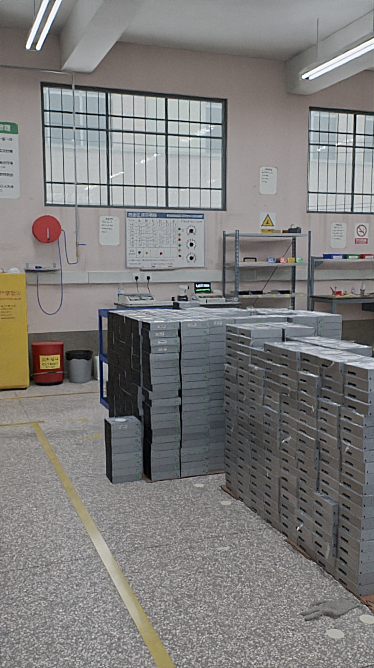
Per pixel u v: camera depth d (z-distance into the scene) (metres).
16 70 6.247
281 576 2.519
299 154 7.396
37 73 6.316
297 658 2.008
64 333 6.677
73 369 6.433
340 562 2.446
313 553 2.643
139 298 6.385
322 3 5.608
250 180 7.220
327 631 2.151
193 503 3.267
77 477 3.661
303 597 2.365
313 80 6.746
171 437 3.598
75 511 3.169
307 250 7.569
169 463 3.608
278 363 2.838
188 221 7.006
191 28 6.189
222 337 3.676
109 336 4.283
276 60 7.172
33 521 3.052
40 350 6.257
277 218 7.388
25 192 6.396
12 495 3.388
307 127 7.394
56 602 2.335
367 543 2.336
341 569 2.448
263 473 3.016
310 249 7.115
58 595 2.383
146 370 3.568
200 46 6.707
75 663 1.987
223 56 6.954
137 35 6.378
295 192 7.432
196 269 7.112
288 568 2.584
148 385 3.562
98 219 6.676
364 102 7.616
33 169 6.399
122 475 3.570
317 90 7.145
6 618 2.235
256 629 2.163
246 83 7.079
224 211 7.153
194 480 3.605
